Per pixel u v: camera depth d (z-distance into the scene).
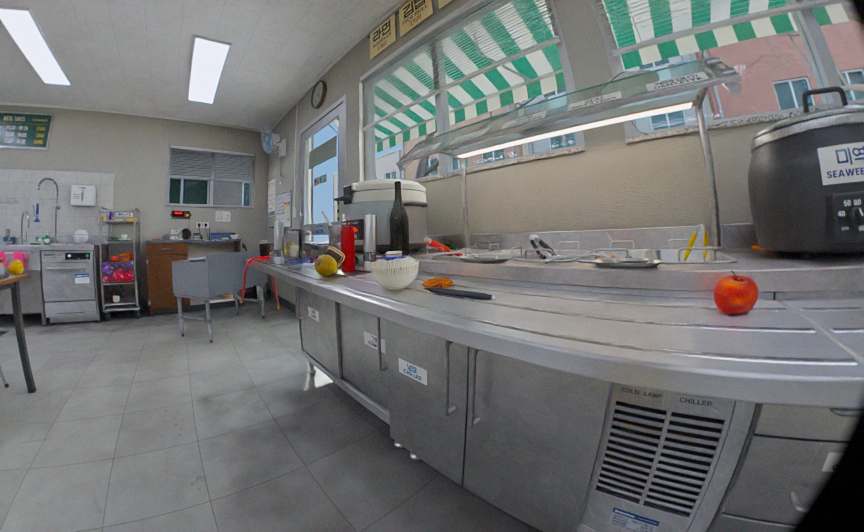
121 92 2.413
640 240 0.782
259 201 4.165
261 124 3.983
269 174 4.177
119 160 2.842
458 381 0.729
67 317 1.989
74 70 1.783
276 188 3.856
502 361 0.630
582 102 0.589
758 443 0.208
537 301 0.495
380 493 0.786
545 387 0.539
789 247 0.273
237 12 1.723
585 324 0.344
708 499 0.248
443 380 0.771
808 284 0.201
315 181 2.790
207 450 0.912
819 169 0.204
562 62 1.042
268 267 1.190
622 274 0.469
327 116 2.660
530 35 1.117
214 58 2.204
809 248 0.231
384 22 1.924
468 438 0.686
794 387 0.096
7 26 0.931
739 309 0.238
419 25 1.659
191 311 3.063
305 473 0.871
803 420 0.156
